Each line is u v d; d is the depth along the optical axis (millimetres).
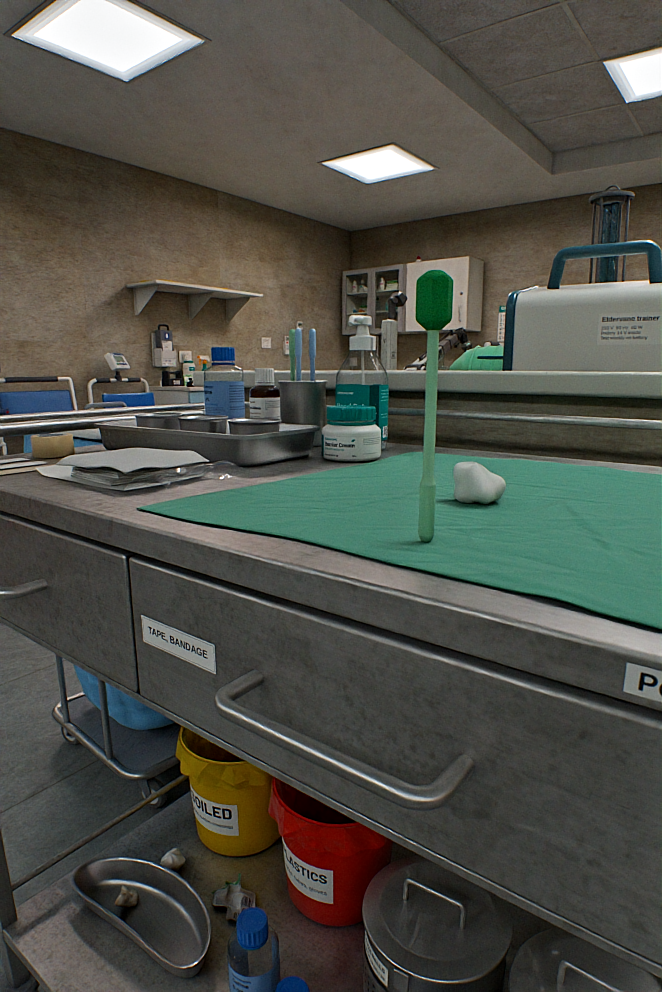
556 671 231
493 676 249
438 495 472
